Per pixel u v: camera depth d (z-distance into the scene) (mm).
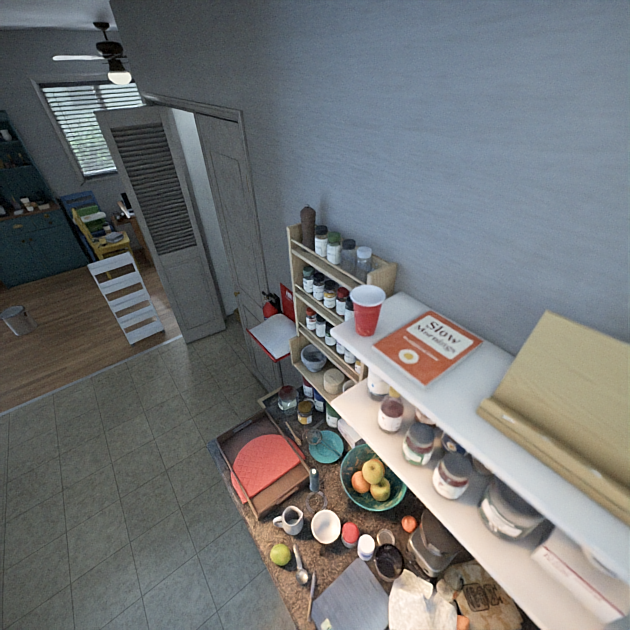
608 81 452
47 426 2613
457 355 716
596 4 434
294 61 923
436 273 815
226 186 1708
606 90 456
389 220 872
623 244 504
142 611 1718
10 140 3792
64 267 4484
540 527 730
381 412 880
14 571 1884
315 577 1053
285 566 1087
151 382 2923
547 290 618
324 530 1156
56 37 3752
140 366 3083
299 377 1970
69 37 3809
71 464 2355
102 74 4095
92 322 3643
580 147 500
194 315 3156
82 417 2663
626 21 420
